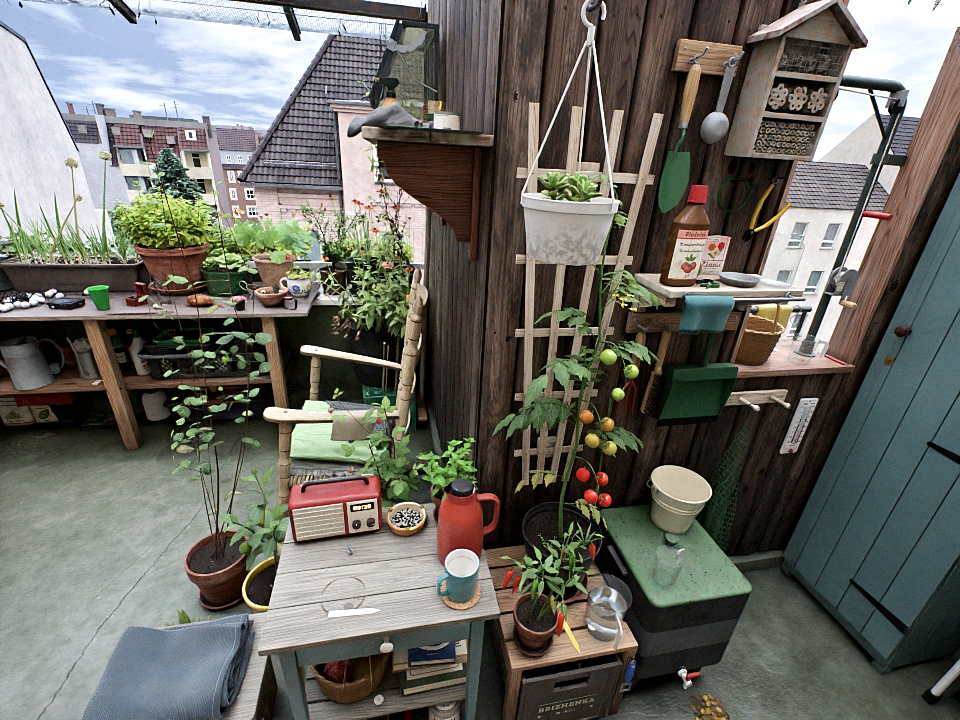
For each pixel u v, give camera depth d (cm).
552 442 139.7
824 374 155.6
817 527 175.8
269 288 241.5
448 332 198.1
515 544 159.9
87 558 181.9
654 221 119.9
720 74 104.7
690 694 147.5
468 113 137.9
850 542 163.3
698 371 135.1
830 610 174.0
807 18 95.0
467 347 151.5
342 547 123.1
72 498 211.0
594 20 97.0
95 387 233.8
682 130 105.3
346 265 273.5
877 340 153.9
